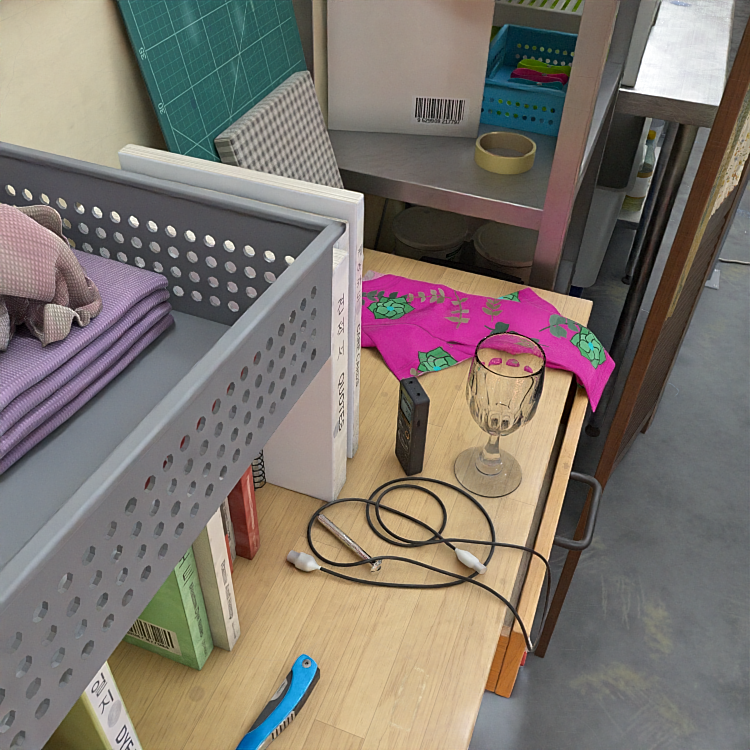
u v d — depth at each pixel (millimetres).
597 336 2414
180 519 342
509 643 722
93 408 425
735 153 1424
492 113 1190
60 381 397
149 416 295
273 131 859
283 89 882
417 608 685
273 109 858
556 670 1601
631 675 1598
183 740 596
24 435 381
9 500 372
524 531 750
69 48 637
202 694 623
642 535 1859
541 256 1057
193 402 323
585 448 2063
